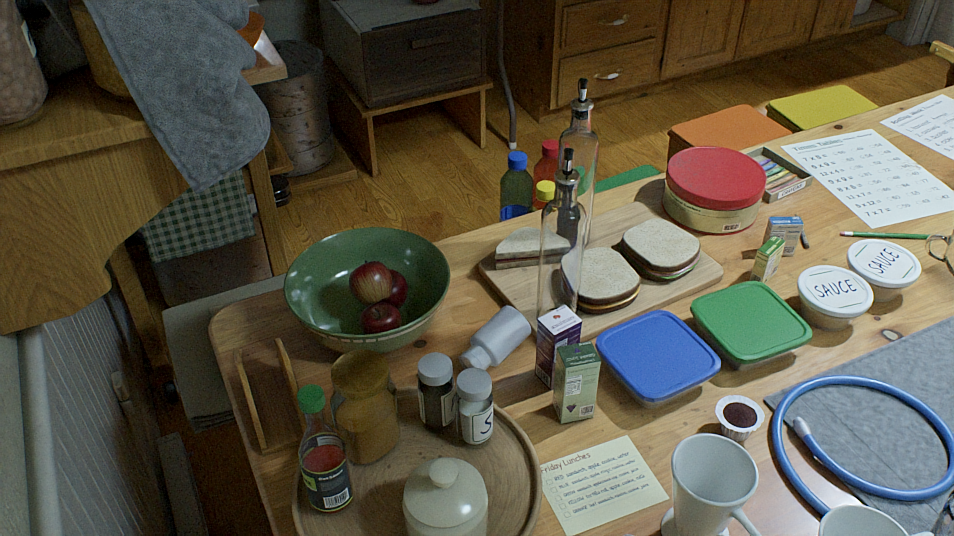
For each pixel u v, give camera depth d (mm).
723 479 931
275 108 2600
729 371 1159
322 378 1150
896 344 1194
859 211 1448
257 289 1703
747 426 1040
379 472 994
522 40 3052
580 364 1019
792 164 1528
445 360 989
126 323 2193
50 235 820
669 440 1067
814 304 1187
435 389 1015
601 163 2921
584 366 1021
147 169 825
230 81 780
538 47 2952
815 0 3298
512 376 1152
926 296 1279
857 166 1558
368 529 935
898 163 1566
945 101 1749
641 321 1179
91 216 828
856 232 1391
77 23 755
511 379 1148
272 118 2622
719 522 880
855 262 1256
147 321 1889
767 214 1442
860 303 1188
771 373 1156
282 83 2550
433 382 975
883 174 1537
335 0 2703
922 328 1225
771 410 1105
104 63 770
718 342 1149
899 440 1062
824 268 1246
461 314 1248
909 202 1469
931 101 1749
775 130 1858
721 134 1845
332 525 939
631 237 1313
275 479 1022
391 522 942
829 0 3305
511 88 3262
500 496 968
